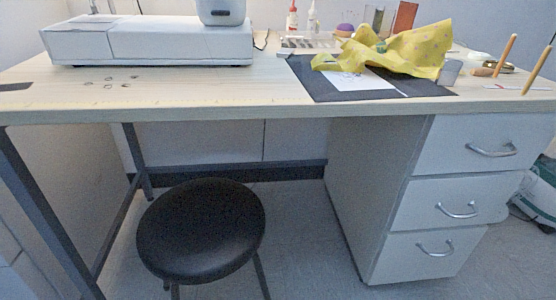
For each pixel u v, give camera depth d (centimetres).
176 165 123.7
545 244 118.4
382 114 52.6
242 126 125.3
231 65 65.1
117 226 95.2
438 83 59.2
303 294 96.7
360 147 94.2
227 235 61.9
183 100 48.6
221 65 65.5
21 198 56.8
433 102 52.6
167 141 124.8
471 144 61.6
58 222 64.9
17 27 69.0
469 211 76.7
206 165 124.5
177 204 69.1
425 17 108.3
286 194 137.9
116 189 118.2
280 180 145.3
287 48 75.2
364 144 91.0
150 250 58.6
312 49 80.6
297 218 125.2
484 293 99.4
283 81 58.3
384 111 52.3
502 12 111.0
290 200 134.5
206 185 75.3
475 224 82.9
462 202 74.1
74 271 71.6
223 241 60.6
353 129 99.7
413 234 79.5
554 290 101.3
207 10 59.8
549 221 120.0
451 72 57.8
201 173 136.2
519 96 56.2
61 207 82.9
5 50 65.3
